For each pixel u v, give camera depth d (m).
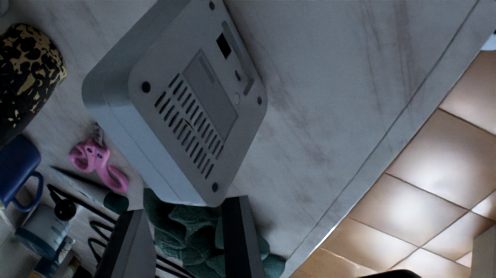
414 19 0.229
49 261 0.852
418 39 0.237
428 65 0.247
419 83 0.260
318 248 2.196
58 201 0.670
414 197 1.584
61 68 0.392
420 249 1.841
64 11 0.339
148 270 0.124
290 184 0.403
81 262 1.012
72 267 0.965
